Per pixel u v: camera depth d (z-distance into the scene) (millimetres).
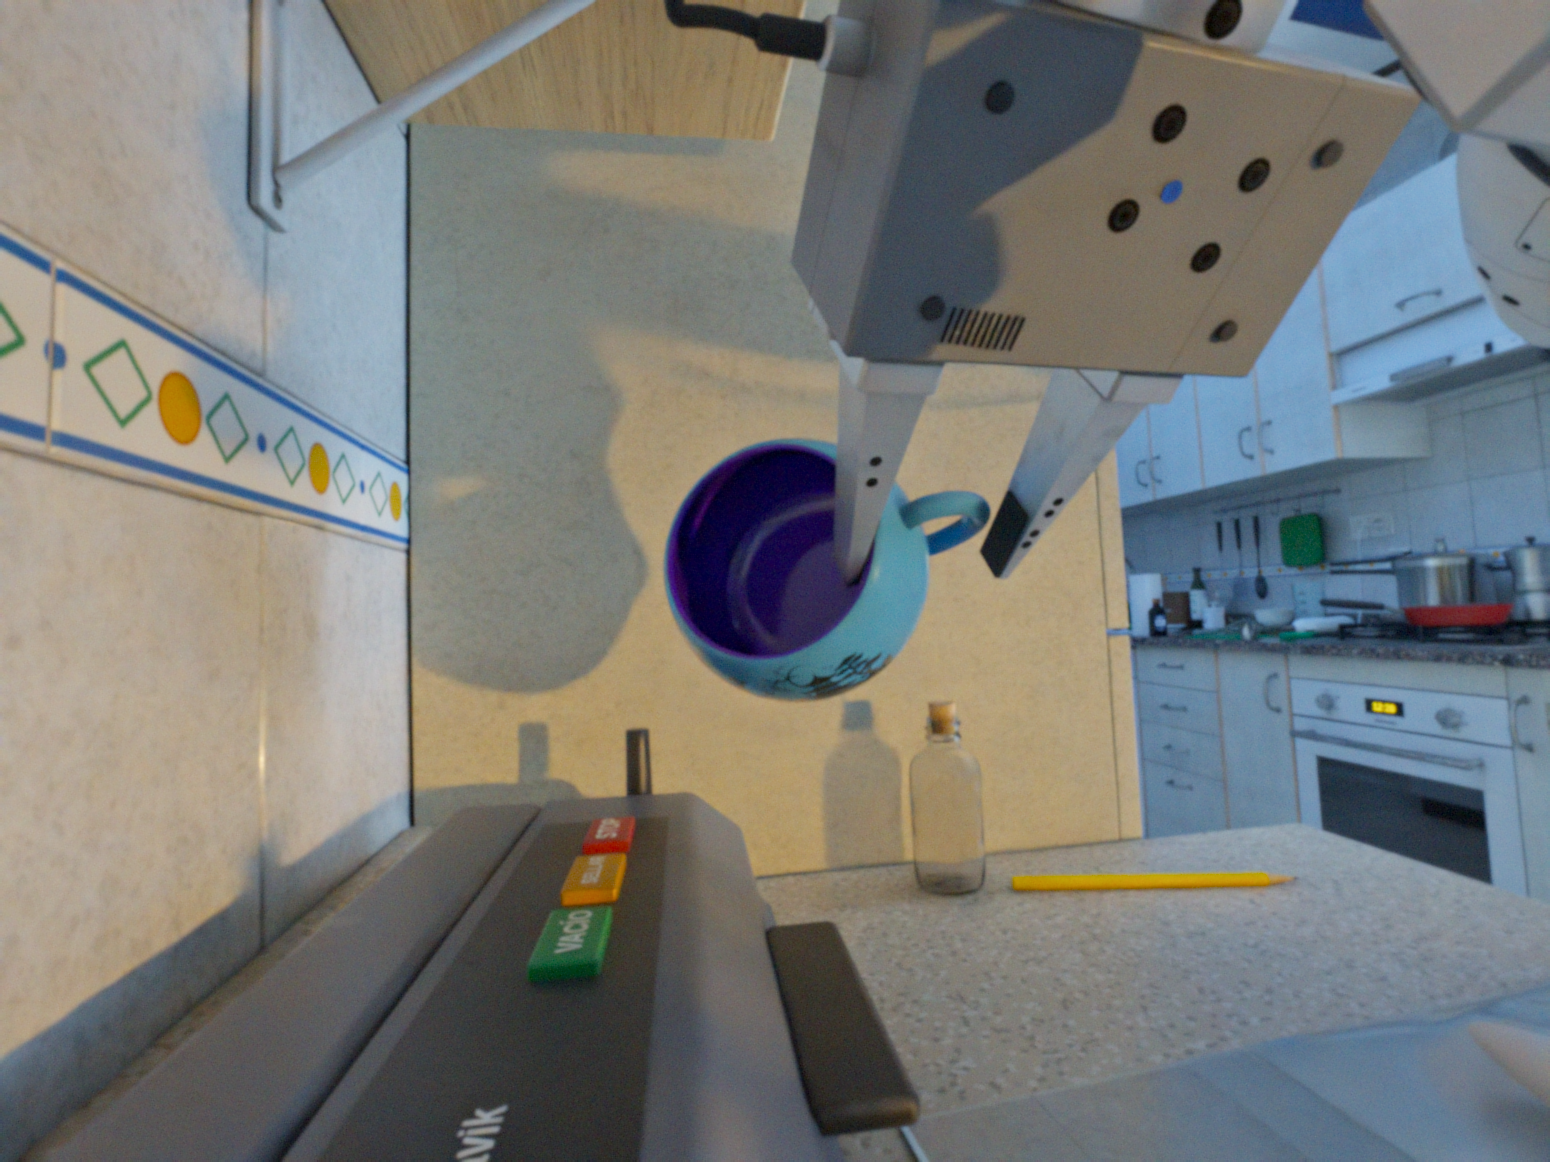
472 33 373
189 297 244
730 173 499
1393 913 368
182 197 242
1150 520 3801
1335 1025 276
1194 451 2974
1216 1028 278
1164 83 171
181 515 237
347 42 376
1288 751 2261
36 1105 174
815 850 474
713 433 484
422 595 450
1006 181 178
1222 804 2538
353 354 379
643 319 483
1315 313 2403
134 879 211
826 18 174
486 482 461
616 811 349
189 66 247
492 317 468
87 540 197
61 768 186
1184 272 207
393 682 424
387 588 419
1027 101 167
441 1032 163
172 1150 129
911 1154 221
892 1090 166
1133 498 3370
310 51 338
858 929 380
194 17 251
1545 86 80
